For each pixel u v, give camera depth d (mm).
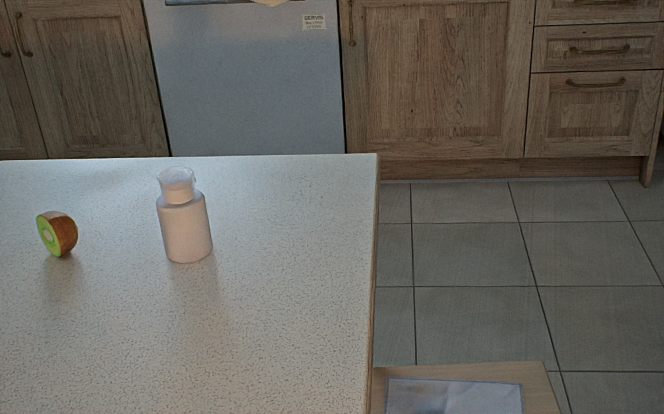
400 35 2237
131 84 2387
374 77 2314
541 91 2293
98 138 2491
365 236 886
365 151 2440
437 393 1058
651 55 2214
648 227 2228
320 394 661
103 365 711
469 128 2375
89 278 842
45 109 2445
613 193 2418
